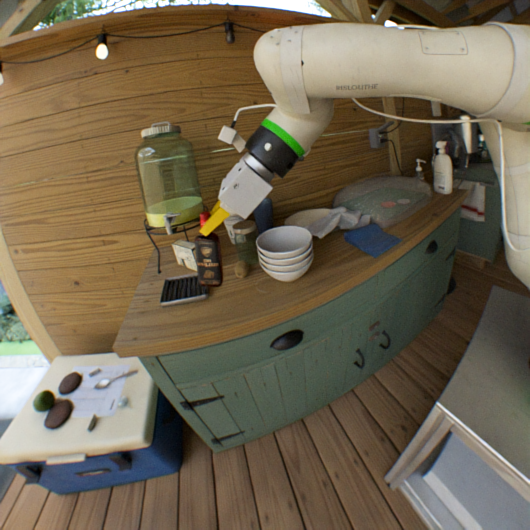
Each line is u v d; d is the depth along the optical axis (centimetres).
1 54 42.7
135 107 69.0
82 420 24.7
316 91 23.3
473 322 60.8
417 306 61.5
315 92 23.6
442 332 65.1
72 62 58.5
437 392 39.3
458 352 50.7
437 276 65.9
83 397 31.5
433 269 63.2
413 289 58.0
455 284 91.0
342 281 40.8
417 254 56.3
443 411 14.0
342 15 106.2
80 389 33.8
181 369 30.8
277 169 33.0
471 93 14.1
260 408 37.7
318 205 95.8
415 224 56.6
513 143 21.1
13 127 49.8
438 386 41.3
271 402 38.9
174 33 72.5
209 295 42.6
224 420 33.8
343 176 100.5
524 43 8.9
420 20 159.9
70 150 60.2
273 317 34.6
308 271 47.9
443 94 16.5
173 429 37.2
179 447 33.6
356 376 51.6
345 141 100.6
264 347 37.4
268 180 35.3
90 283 61.4
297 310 36.5
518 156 20.7
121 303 65.6
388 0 123.1
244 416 36.0
